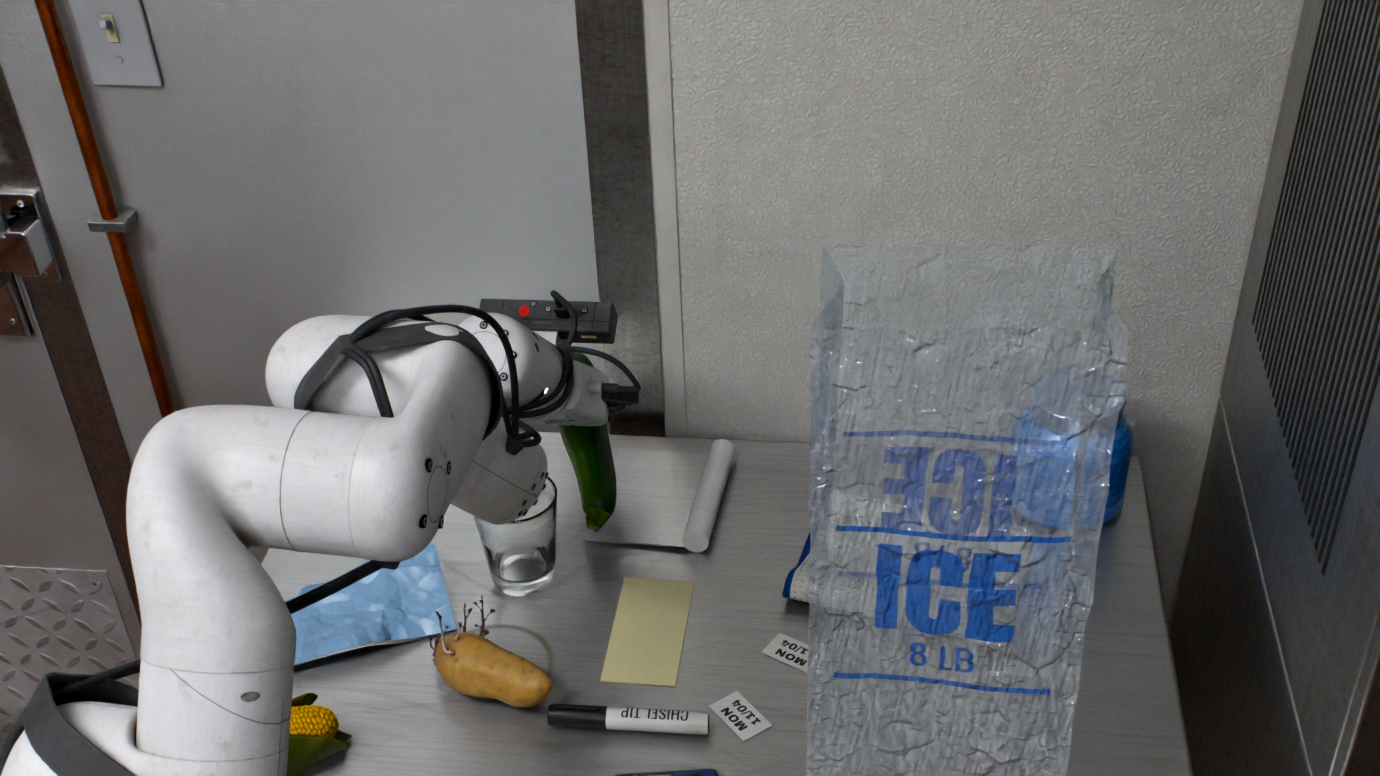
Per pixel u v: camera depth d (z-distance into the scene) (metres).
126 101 1.567
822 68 1.437
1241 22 1.361
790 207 1.526
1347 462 1.117
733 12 1.419
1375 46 1.110
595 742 1.337
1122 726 1.318
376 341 1.009
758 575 1.491
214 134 1.574
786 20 1.416
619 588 1.488
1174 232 1.484
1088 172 1.460
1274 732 1.283
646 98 1.475
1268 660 1.310
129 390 1.789
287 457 0.927
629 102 1.480
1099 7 1.370
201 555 0.891
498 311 1.451
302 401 1.010
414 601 1.465
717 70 1.453
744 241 1.555
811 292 1.579
